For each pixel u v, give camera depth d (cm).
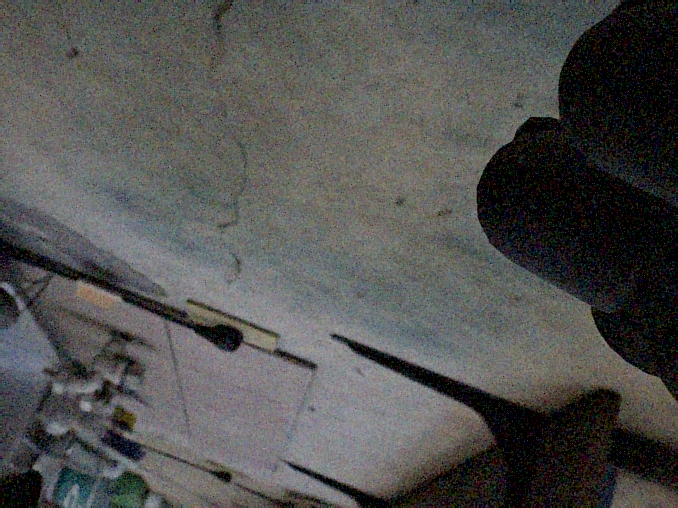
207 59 57.7
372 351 100.2
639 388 81.5
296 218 75.3
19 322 139.4
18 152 85.2
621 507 87.1
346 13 48.3
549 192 11.4
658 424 88.1
